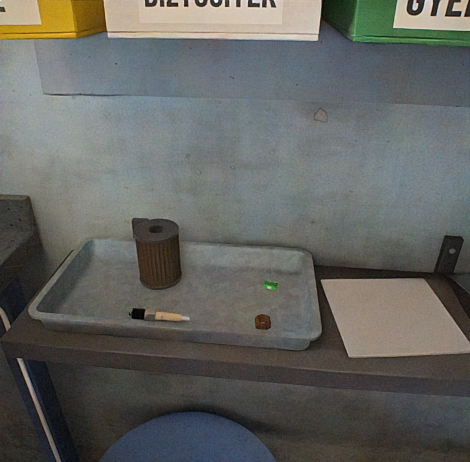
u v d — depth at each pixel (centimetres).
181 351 47.8
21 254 62.8
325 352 47.8
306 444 88.2
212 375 47.9
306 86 51.7
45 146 59.7
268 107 53.7
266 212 61.3
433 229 59.9
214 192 60.6
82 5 28.8
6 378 88.0
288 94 52.4
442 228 59.7
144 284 57.5
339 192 58.6
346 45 48.9
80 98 55.7
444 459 86.3
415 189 57.2
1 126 58.8
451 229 59.6
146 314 50.3
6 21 28.2
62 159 60.5
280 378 46.9
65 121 57.5
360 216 60.1
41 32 28.4
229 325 51.4
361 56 49.3
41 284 73.1
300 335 45.4
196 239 65.0
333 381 46.3
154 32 27.8
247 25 26.9
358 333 49.7
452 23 25.5
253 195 60.2
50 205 64.7
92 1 30.4
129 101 55.2
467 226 59.1
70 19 27.8
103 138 58.2
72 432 95.5
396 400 78.6
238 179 59.1
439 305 54.3
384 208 59.1
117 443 75.0
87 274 60.6
